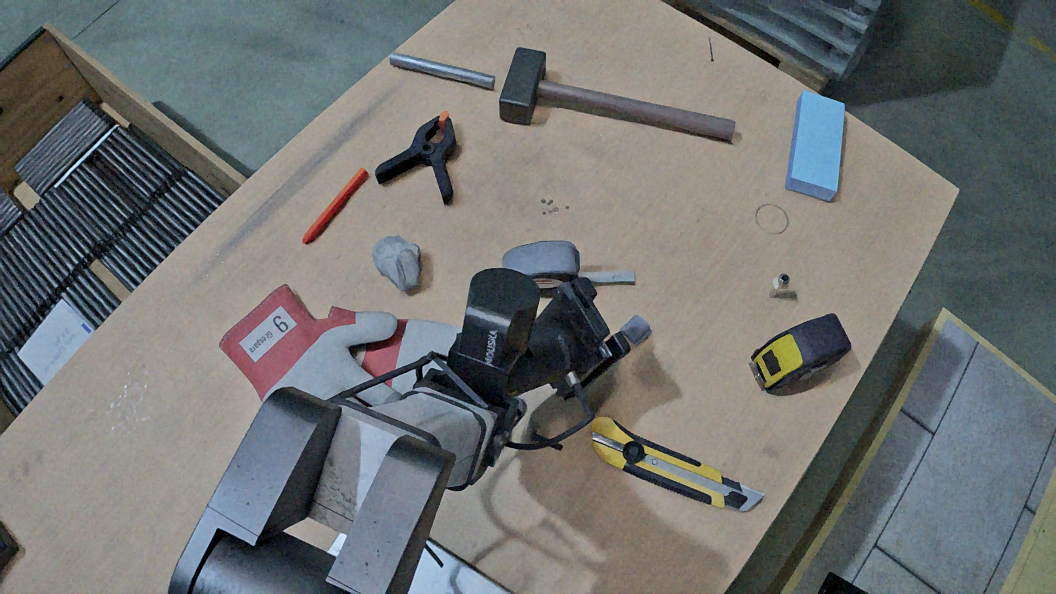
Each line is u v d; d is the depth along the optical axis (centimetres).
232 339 72.1
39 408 70.8
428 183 82.6
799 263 78.0
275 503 27.4
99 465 68.3
